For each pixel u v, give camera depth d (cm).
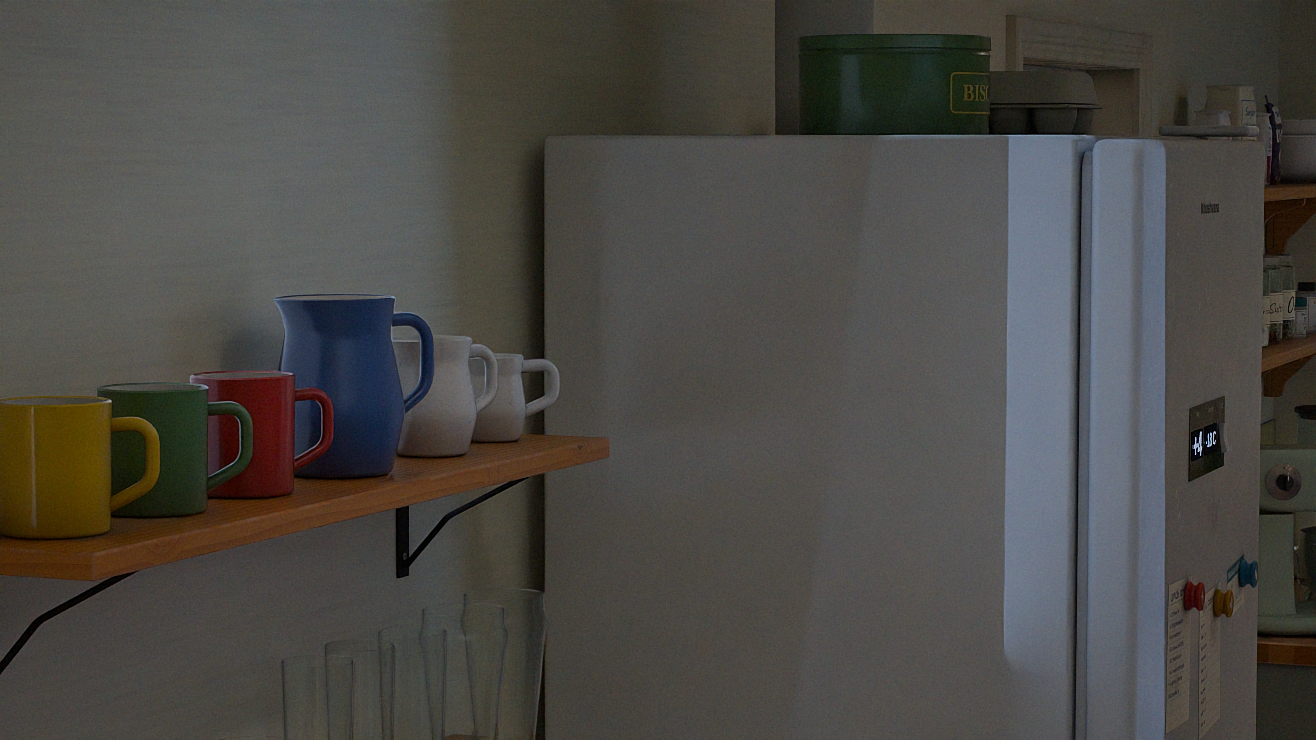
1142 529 288.3
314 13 268.8
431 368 262.6
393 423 254.8
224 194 255.3
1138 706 289.0
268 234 262.3
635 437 305.9
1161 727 298.3
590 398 307.5
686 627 305.1
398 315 260.2
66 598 234.9
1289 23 683.1
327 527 273.8
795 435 299.3
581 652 309.8
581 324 307.3
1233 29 637.4
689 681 305.4
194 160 250.6
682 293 302.9
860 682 298.4
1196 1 603.3
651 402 304.9
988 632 293.1
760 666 302.4
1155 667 295.1
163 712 248.6
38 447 213.5
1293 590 573.7
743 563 302.3
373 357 253.6
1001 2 473.1
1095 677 289.3
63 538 214.5
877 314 295.2
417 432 270.0
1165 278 294.3
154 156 244.9
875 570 297.1
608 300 306.0
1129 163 284.8
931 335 293.3
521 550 312.8
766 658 302.1
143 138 243.2
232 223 256.6
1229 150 320.7
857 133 305.5
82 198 235.3
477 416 283.9
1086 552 290.1
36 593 231.0
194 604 252.6
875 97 304.5
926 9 436.9
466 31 297.3
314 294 260.8
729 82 364.4
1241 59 646.0
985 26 465.3
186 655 251.7
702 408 302.9
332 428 245.2
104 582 220.0
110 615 240.7
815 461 298.7
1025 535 291.0
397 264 285.1
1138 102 556.2
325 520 238.0
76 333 235.1
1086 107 329.0
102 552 208.6
